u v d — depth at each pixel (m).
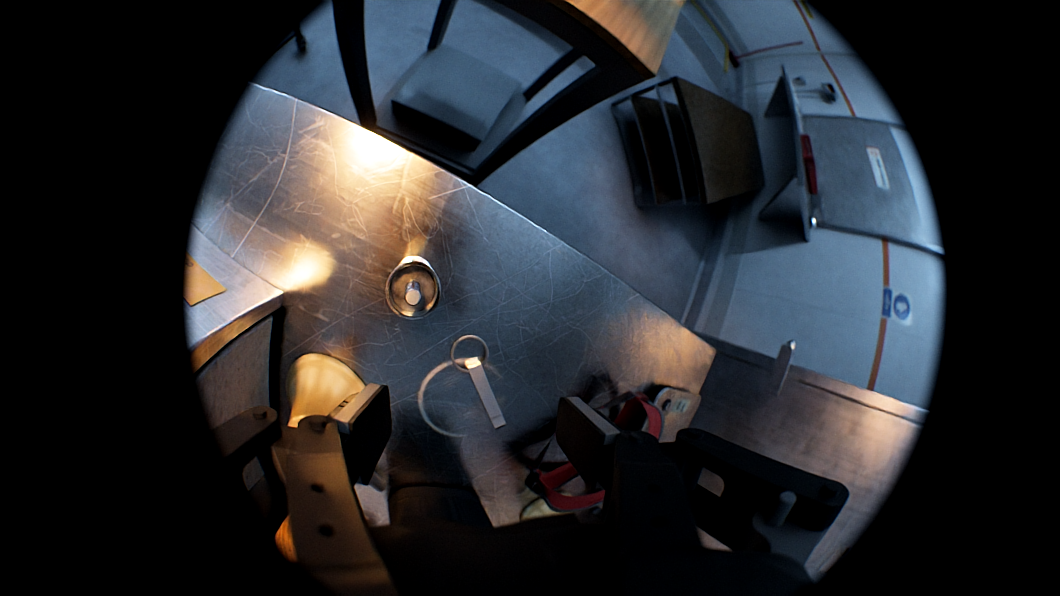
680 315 1.775
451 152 0.681
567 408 0.094
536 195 1.026
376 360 0.149
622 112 1.170
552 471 0.253
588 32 0.167
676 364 0.358
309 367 0.111
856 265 0.831
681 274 1.687
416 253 0.155
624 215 1.303
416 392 0.169
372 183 0.127
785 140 1.401
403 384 0.163
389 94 0.511
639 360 0.303
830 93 0.832
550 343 0.228
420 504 0.153
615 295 0.259
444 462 0.190
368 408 0.058
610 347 0.270
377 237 0.137
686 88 0.797
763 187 1.543
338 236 0.121
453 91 0.543
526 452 0.238
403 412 0.165
